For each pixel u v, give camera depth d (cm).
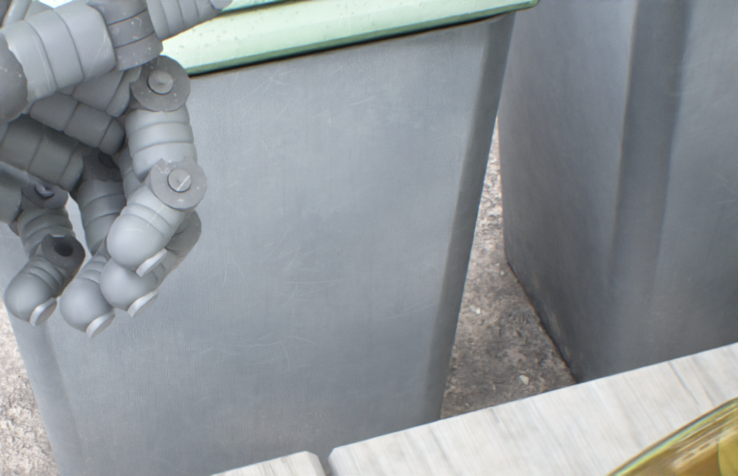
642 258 132.5
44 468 152.1
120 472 134.2
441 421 55.2
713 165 125.7
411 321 128.4
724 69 118.4
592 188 134.6
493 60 110.7
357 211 118.1
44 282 46.3
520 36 140.9
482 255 166.0
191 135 43.7
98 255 46.0
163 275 44.4
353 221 118.8
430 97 111.6
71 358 122.9
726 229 131.7
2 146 46.7
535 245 154.0
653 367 56.1
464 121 113.9
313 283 122.7
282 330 125.8
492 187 172.2
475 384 155.4
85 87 43.4
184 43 104.9
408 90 110.7
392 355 130.9
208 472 136.8
